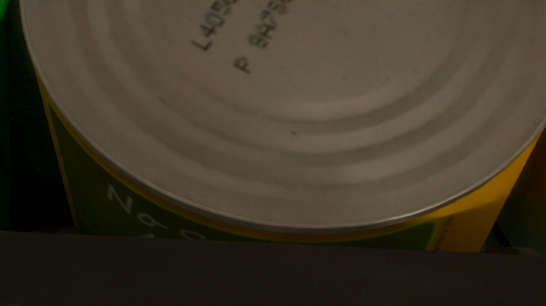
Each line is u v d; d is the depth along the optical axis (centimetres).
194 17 14.4
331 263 11.2
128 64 14.1
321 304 10.0
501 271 11.2
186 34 14.3
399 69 14.2
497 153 13.7
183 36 14.3
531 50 14.5
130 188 13.6
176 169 13.3
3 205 20.0
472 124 13.9
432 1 14.8
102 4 14.5
